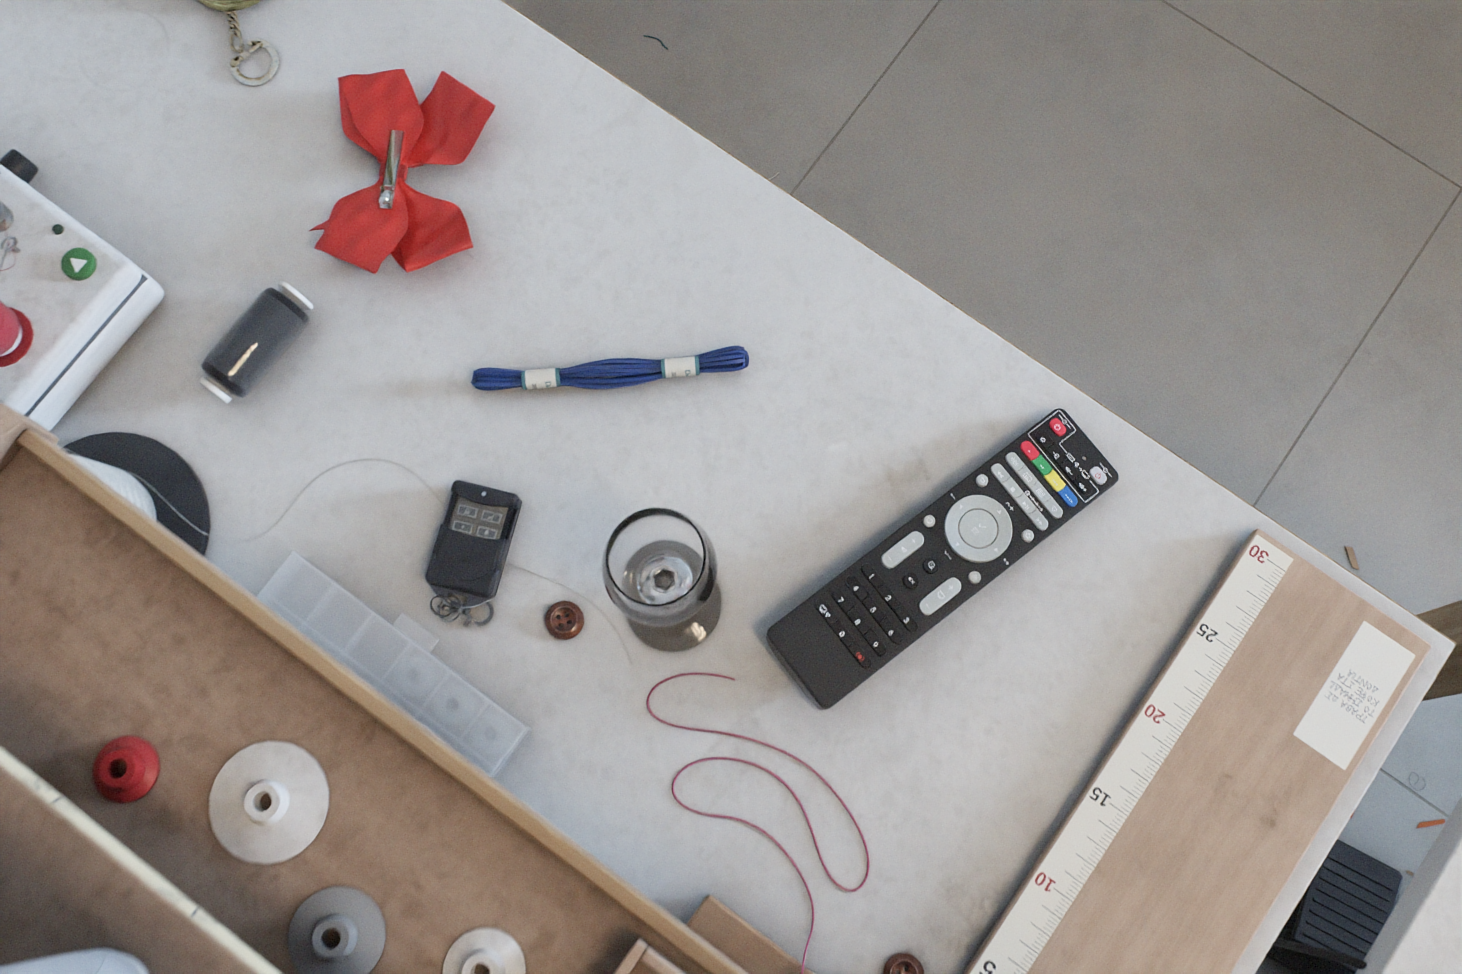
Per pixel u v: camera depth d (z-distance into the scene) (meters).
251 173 0.798
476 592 0.733
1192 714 0.719
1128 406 1.537
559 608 0.739
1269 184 1.594
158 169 0.798
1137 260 1.574
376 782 0.484
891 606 0.722
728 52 1.630
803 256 0.787
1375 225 1.583
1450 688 0.979
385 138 0.784
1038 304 1.563
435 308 0.780
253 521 0.754
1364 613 0.731
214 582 0.493
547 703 0.733
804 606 0.722
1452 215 1.586
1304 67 1.625
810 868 0.715
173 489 0.748
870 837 0.718
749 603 0.744
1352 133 1.607
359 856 0.479
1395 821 1.442
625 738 0.729
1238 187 1.593
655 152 0.800
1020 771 0.725
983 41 1.633
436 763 0.480
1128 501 0.756
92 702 0.490
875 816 0.721
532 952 0.472
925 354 0.774
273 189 0.795
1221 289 1.567
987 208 1.588
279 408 0.768
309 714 0.489
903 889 0.713
